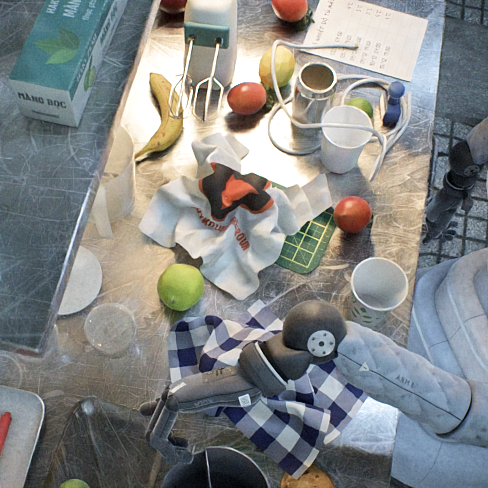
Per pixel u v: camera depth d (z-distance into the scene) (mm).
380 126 1320
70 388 1124
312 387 1121
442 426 900
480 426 895
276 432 1100
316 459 1087
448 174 1598
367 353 863
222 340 1130
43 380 1128
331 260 1214
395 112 1292
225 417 1110
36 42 617
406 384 874
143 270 1203
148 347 1152
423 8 1432
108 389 1124
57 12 630
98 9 631
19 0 700
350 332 866
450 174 1598
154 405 938
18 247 596
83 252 1202
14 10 695
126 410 1101
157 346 1152
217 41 1204
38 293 581
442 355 1576
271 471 1079
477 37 2505
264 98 1294
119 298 1183
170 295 1128
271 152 1295
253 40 1393
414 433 1785
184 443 921
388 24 1411
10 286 583
